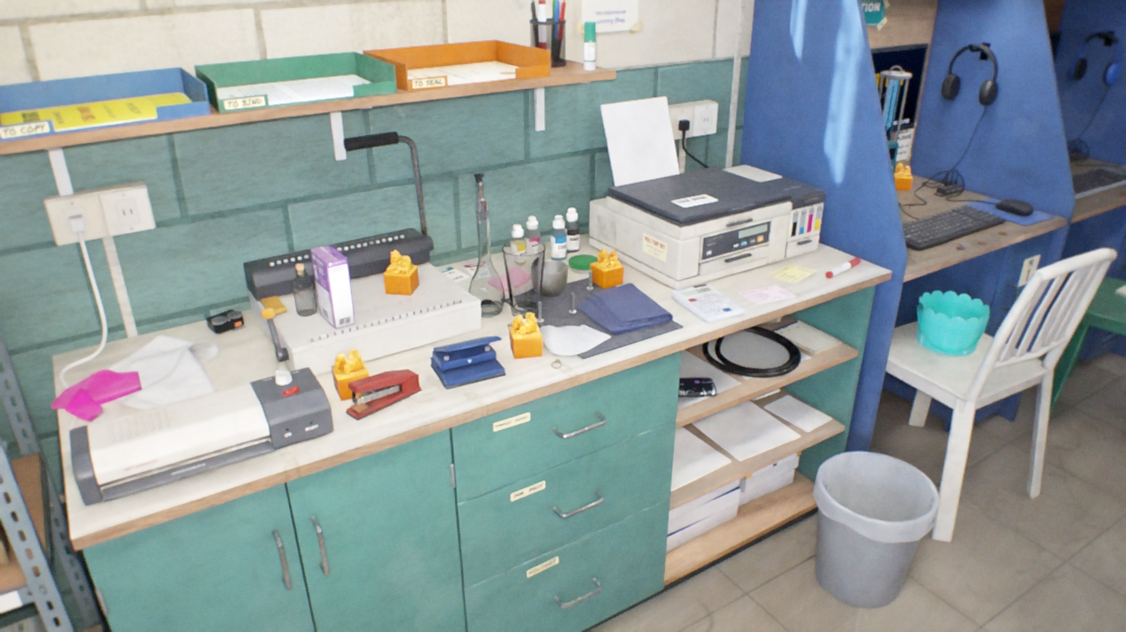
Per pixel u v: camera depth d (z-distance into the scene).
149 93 1.451
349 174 1.746
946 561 2.108
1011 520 2.252
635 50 2.035
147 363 1.485
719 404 1.804
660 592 2.013
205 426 1.196
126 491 1.115
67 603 1.746
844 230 2.094
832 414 2.164
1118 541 2.164
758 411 2.190
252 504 1.219
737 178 1.991
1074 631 1.882
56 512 1.642
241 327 1.638
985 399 2.083
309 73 1.593
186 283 1.639
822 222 2.151
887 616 1.939
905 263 1.971
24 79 1.356
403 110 1.759
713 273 1.838
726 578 2.062
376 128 1.740
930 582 2.040
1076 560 2.101
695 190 1.898
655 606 1.976
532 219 1.927
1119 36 2.862
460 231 1.953
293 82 1.561
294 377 1.316
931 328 2.248
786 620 1.932
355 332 1.468
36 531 1.267
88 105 1.378
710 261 1.815
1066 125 3.103
